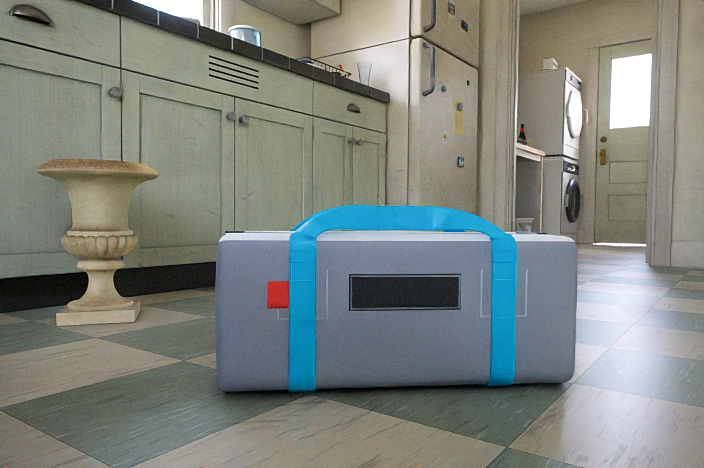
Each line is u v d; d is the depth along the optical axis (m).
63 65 1.486
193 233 1.861
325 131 2.421
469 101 3.253
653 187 2.992
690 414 0.744
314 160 2.364
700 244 2.867
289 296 0.784
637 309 1.597
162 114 1.750
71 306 1.333
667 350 1.104
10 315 1.420
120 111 1.624
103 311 1.317
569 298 0.837
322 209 2.432
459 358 0.818
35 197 1.444
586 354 1.063
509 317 0.824
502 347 0.825
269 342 0.784
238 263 0.775
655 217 2.991
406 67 2.800
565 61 5.763
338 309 0.794
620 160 5.472
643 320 1.426
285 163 2.226
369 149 2.725
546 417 0.725
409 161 2.815
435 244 0.813
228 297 0.776
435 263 0.808
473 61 3.283
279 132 2.192
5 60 1.371
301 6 2.890
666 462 0.597
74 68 1.511
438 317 0.810
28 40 1.413
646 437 0.664
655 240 2.992
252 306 0.778
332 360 0.796
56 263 1.485
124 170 1.287
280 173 2.204
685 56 2.902
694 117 2.884
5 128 1.382
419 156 2.773
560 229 5.201
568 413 0.741
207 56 1.880
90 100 1.557
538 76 5.293
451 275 0.811
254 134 2.081
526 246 0.829
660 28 2.956
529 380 0.842
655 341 1.183
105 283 1.373
